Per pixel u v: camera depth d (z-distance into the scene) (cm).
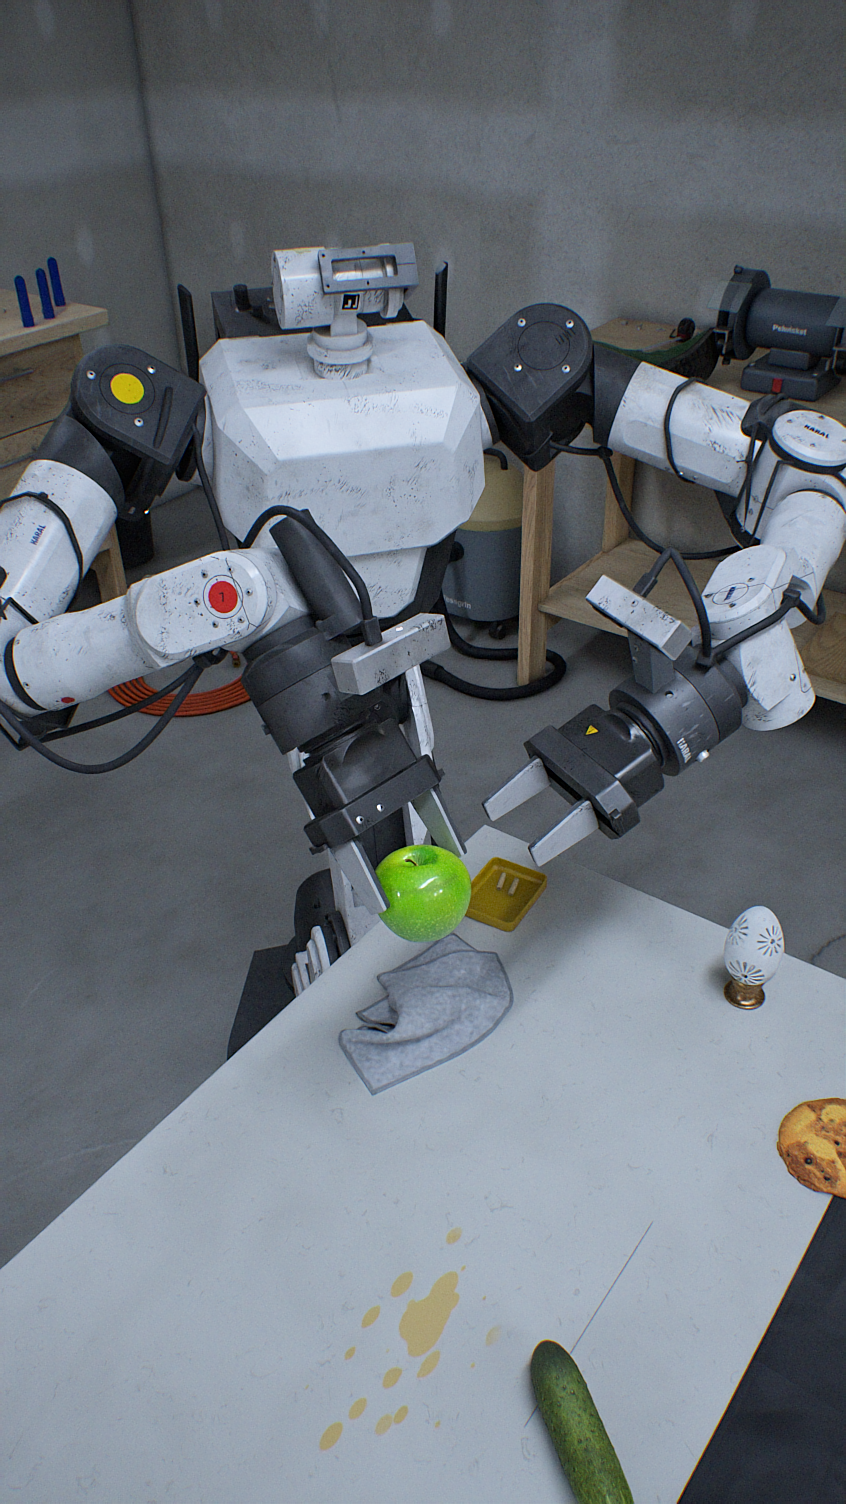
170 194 372.2
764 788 271.0
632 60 266.7
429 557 119.7
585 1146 97.9
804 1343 83.6
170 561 381.5
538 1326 85.2
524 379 112.2
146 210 374.8
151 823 265.7
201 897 244.3
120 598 89.4
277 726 85.3
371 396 106.8
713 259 277.5
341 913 142.9
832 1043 106.4
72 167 348.2
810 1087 102.4
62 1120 198.0
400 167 316.8
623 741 90.0
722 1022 108.8
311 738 84.1
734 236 272.0
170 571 83.3
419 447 107.9
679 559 85.4
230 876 249.7
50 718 97.4
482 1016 109.2
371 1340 84.7
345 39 308.1
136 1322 86.2
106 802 272.8
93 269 366.0
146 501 112.3
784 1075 103.6
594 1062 105.3
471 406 109.8
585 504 333.6
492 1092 102.8
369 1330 85.3
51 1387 82.4
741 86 255.5
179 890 246.3
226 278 375.1
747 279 238.7
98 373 103.6
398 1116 100.9
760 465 109.7
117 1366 83.5
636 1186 94.7
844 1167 94.0
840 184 253.0
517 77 284.9
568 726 93.1
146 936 234.9
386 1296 87.4
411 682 138.1
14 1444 79.3
